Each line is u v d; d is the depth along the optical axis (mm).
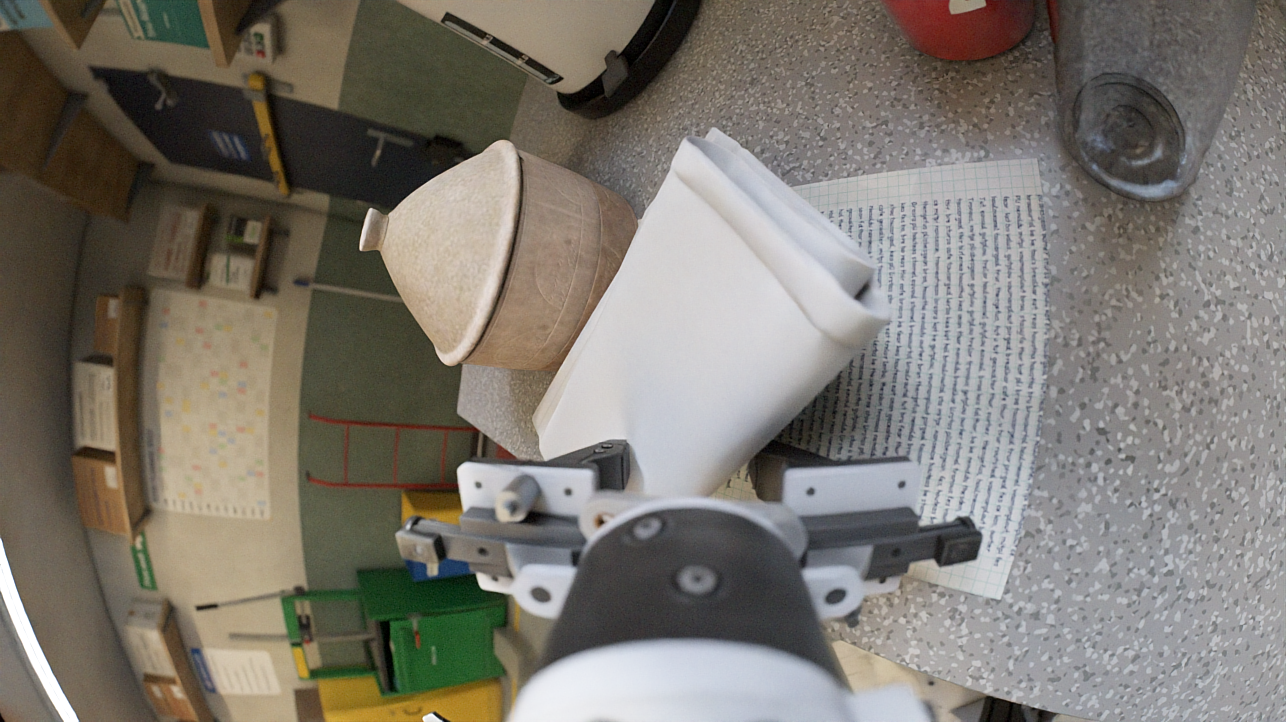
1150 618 61
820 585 89
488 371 450
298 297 1815
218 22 238
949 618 121
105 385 895
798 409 133
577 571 84
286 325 1782
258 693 1461
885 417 157
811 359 117
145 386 1201
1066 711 72
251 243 1475
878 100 168
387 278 2153
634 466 193
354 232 1988
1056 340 110
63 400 748
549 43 266
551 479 119
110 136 576
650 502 94
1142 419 82
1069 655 81
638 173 297
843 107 182
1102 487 90
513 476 120
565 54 277
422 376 2349
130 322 1052
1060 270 110
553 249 234
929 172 150
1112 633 71
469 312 225
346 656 1963
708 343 149
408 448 2312
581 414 225
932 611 127
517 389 392
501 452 2463
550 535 113
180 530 1305
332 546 1976
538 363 280
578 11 246
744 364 133
